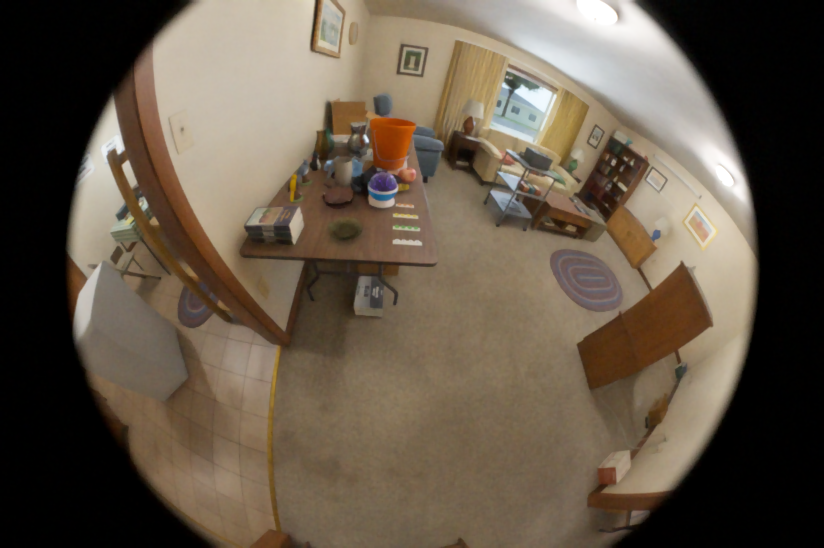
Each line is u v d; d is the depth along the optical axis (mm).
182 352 754
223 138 385
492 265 1791
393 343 1209
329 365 1050
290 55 515
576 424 891
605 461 585
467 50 1829
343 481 621
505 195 2342
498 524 439
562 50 1035
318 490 544
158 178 184
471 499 598
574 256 2175
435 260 700
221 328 986
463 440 864
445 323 1355
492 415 974
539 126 2947
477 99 2456
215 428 562
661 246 1930
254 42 263
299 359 1028
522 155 1719
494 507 542
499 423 938
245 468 480
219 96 280
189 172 290
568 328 1456
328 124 1436
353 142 1102
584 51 764
